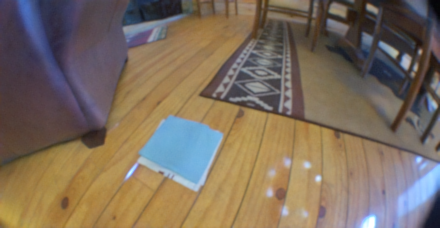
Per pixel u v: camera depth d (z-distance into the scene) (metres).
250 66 0.637
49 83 0.189
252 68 0.622
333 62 0.673
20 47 0.097
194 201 0.266
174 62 0.747
